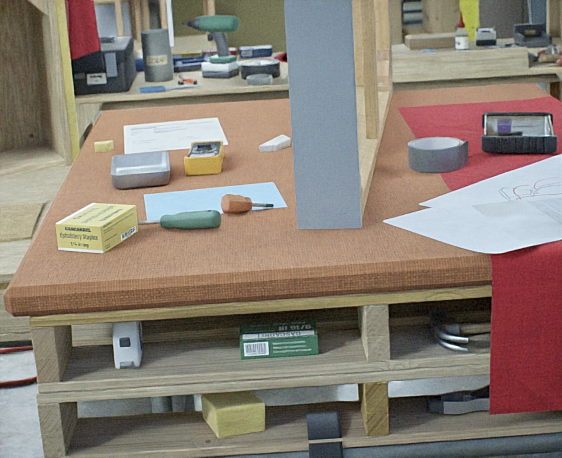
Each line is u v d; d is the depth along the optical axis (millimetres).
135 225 1950
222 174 2279
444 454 1818
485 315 1983
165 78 3987
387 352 1771
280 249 1824
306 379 1777
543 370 1771
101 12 9662
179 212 2049
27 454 3144
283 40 9177
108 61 3807
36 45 3139
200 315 1748
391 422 1848
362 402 1846
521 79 3857
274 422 1874
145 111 2908
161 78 3981
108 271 1775
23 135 3212
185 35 9170
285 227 1930
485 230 1843
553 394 1783
